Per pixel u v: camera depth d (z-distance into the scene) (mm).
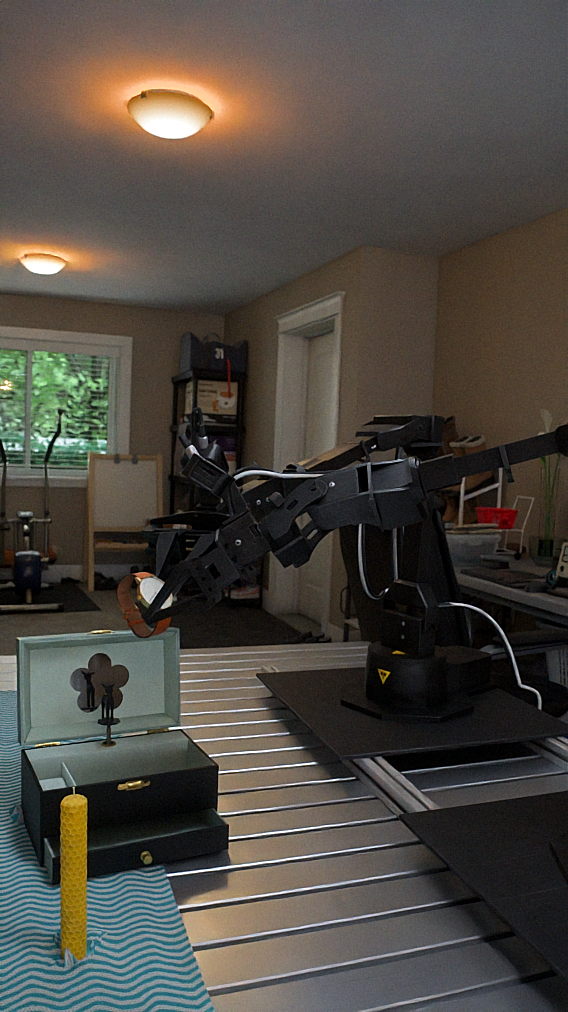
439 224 3992
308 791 961
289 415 5635
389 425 1136
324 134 2909
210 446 911
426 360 4672
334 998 586
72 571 6668
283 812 901
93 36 2237
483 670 1299
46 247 4768
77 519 6665
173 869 765
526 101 2547
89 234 4442
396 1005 581
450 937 669
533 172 3191
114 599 6015
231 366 6286
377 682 1185
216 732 1151
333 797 946
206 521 928
